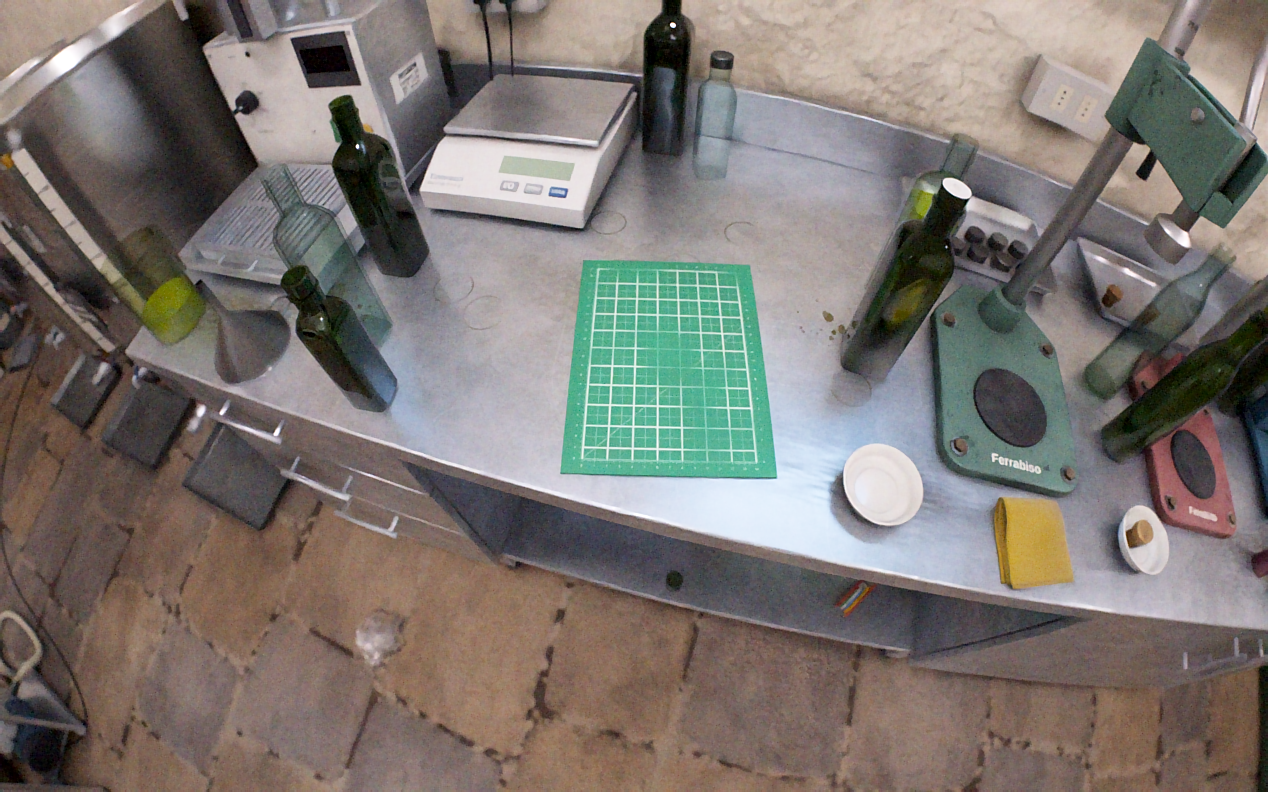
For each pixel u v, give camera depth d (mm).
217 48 550
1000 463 517
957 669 1015
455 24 772
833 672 1222
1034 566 466
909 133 726
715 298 646
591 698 1196
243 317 565
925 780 1060
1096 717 1083
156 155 671
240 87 614
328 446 729
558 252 692
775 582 1152
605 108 726
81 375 1675
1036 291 673
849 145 781
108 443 1502
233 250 624
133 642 1156
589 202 697
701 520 507
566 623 1292
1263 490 500
